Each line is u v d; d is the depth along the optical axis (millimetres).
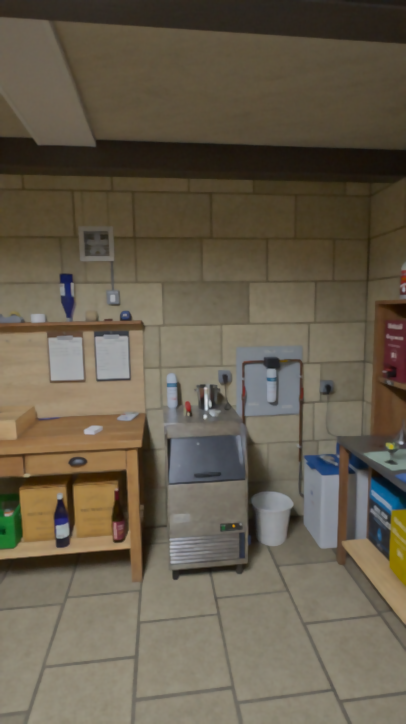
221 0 983
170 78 1565
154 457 2786
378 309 2236
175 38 1335
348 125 1991
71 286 2500
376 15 1042
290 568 2377
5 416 2252
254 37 1337
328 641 1851
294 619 1984
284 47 1390
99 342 2609
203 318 2707
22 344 2565
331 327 2823
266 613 2026
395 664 1726
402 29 1096
